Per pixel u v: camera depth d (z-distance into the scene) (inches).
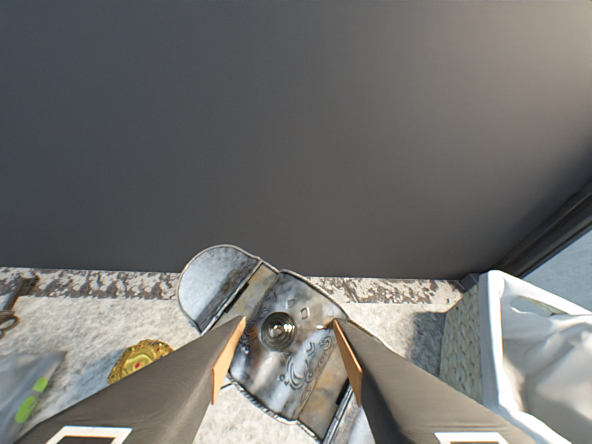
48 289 15.90
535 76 9.21
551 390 11.80
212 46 8.19
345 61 8.66
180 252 16.28
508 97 9.75
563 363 11.95
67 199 12.68
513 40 8.35
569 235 14.18
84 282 16.61
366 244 16.41
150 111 9.65
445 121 10.40
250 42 8.16
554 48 8.55
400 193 13.25
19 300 15.06
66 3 7.23
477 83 9.33
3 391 11.00
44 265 16.79
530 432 8.11
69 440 2.02
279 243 15.98
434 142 11.10
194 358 3.48
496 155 11.72
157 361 3.37
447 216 14.71
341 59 8.61
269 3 7.46
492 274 14.00
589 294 31.74
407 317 17.11
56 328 13.99
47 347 13.15
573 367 11.57
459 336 14.02
